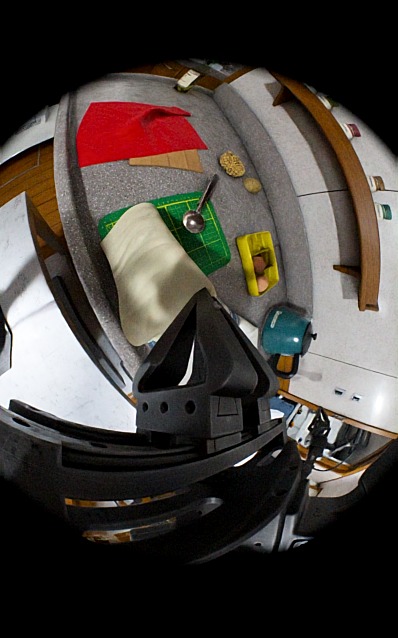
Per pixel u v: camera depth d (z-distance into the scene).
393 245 0.140
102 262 0.200
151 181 0.209
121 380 0.827
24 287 0.178
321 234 0.338
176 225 0.254
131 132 0.140
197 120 0.207
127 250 0.158
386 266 0.187
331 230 0.303
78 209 0.156
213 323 0.054
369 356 0.310
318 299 0.451
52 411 0.223
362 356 0.339
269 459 1.472
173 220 0.248
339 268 0.325
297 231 0.391
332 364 0.476
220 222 0.311
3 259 0.131
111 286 0.215
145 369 0.066
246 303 0.400
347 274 0.321
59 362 0.241
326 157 0.166
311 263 0.417
